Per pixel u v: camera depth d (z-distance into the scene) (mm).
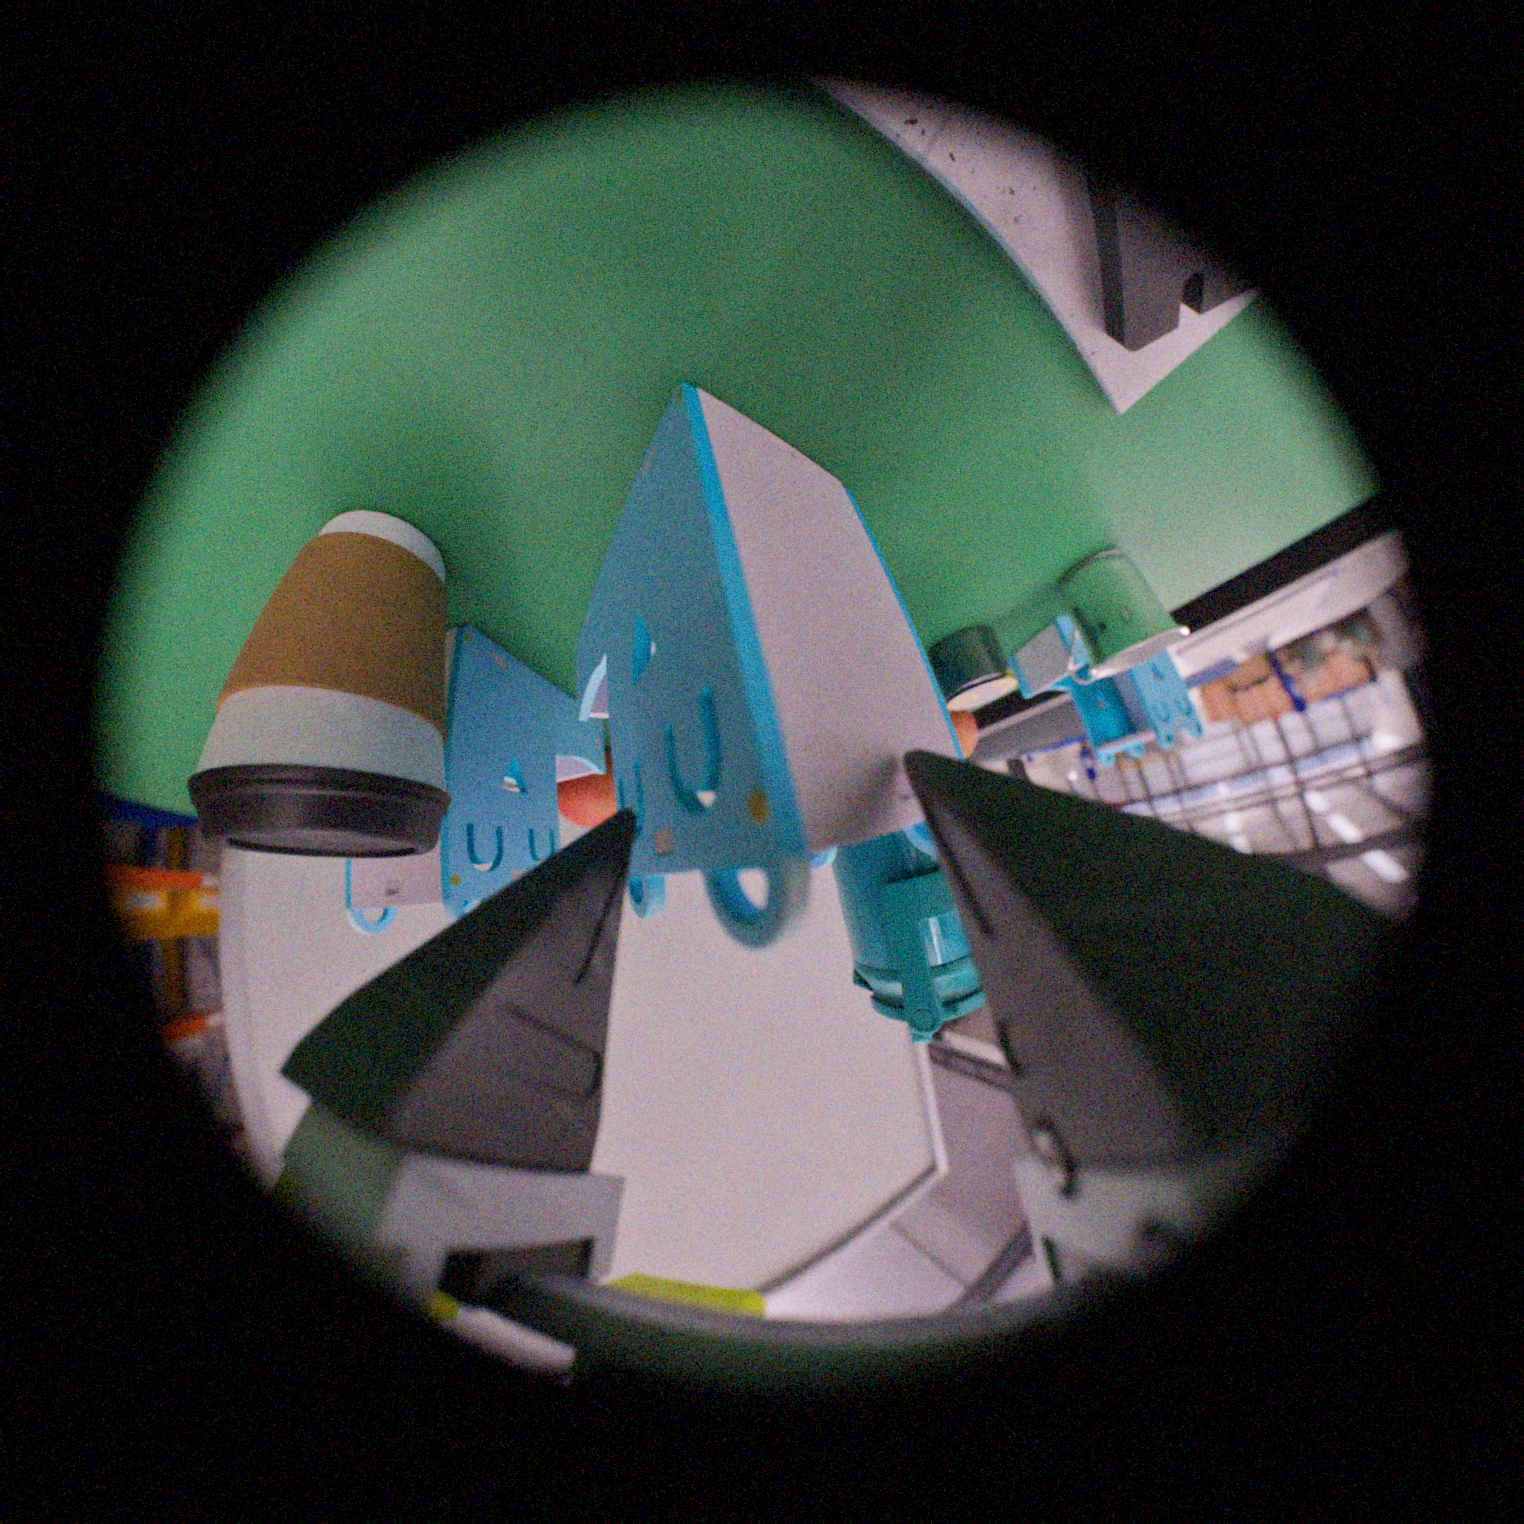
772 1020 517
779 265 52
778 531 70
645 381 73
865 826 53
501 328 51
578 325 56
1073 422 94
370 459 64
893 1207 439
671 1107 408
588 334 59
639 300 55
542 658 180
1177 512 138
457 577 114
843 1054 540
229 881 240
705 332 65
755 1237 358
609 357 65
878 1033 581
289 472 54
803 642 60
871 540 108
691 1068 441
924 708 83
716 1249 331
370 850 82
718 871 53
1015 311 61
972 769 50
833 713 58
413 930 356
